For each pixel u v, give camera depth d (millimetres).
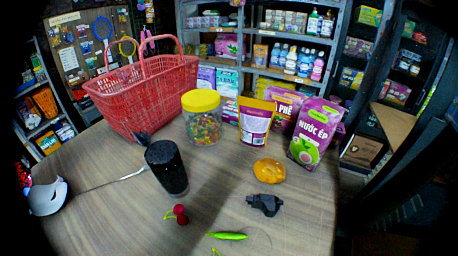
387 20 294
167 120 558
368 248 218
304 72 1274
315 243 245
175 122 573
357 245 230
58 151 376
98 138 464
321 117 315
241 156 448
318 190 352
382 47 332
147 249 219
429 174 121
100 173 345
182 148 462
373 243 224
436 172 110
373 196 215
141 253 209
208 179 377
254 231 273
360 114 453
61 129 895
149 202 305
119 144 451
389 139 260
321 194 342
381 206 202
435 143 124
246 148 476
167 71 457
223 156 445
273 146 487
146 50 1651
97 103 401
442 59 603
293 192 350
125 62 1479
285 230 273
